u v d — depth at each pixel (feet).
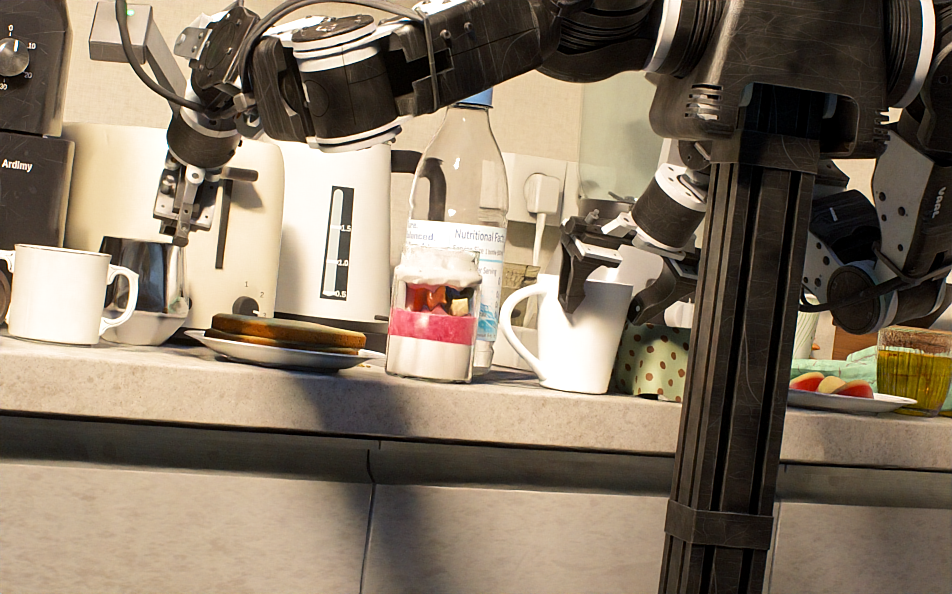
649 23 6.012
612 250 7.122
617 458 7.376
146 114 8.500
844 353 9.238
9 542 6.221
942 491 8.294
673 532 6.155
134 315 6.999
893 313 6.544
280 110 5.718
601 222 8.763
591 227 7.090
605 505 7.365
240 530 6.625
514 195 9.287
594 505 7.340
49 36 6.977
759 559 6.081
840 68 5.963
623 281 8.681
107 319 6.674
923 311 6.644
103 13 6.123
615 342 7.358
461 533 7.060
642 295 7.386
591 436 7.224
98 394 6.262
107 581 6.399
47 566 6.291
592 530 7.344
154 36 6.155
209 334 6.910
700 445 6.055
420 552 6.982
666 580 6.196
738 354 6.065
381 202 8.137
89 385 6.245
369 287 8.086
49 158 7.004
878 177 6.440
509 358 8.354
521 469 7.227
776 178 6.041
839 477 8.005
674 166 7.155
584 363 7.309
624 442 7.300
